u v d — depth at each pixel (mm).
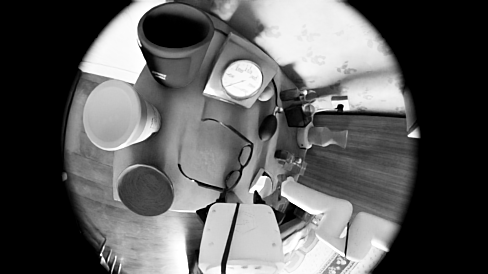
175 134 206
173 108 194
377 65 113
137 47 208
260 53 163
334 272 940
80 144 323
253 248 78
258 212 135
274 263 62
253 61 168
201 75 209
